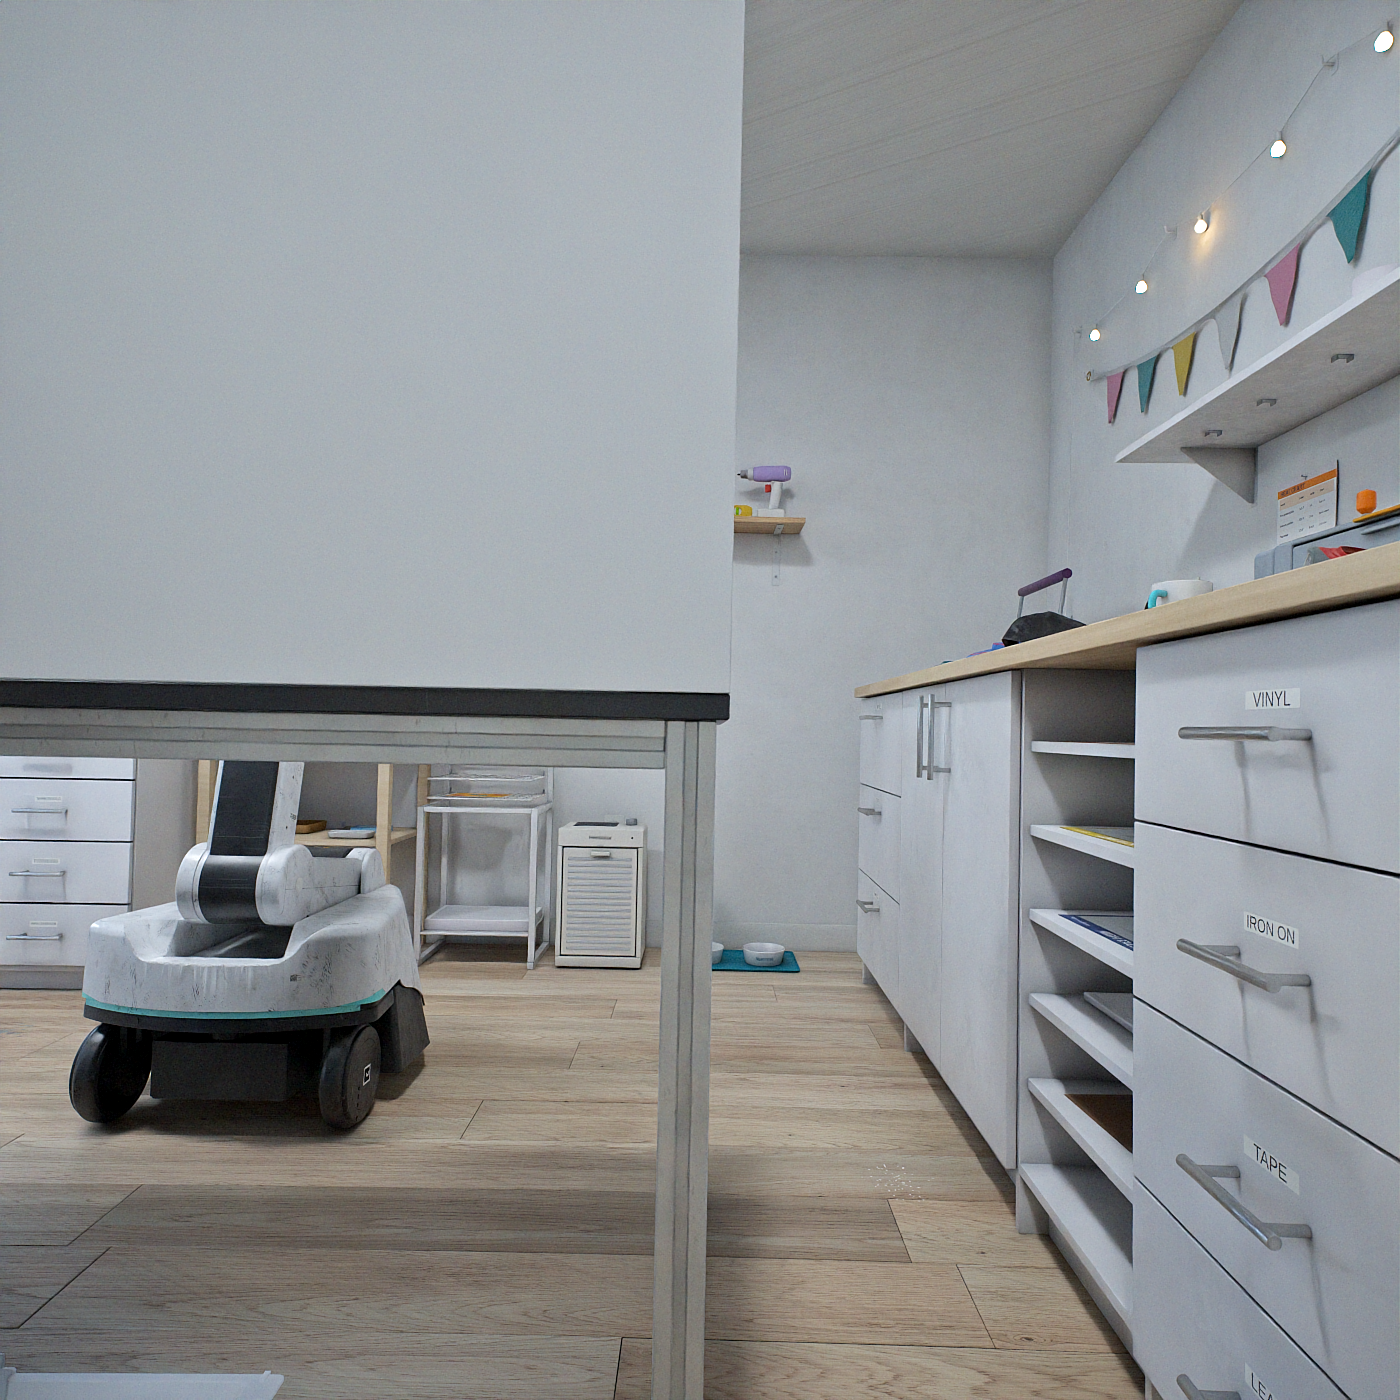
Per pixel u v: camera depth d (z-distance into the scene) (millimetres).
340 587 725
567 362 725
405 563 724
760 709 3269
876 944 2540
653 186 726
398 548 725
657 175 727
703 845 732
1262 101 2070
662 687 719
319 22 733
